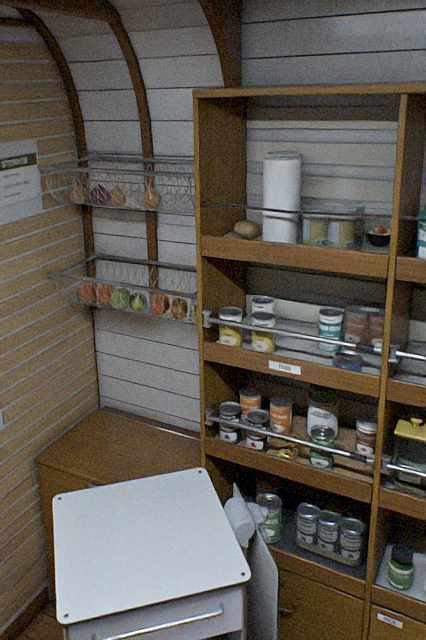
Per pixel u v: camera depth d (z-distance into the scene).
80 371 2.552
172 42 1.947
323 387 1.980
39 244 2.241
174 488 1.676
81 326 2.523
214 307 1.942
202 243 1.801
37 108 2.152
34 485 2.379
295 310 2.087
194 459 2.280
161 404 2.524
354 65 1.793
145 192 2.063
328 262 1.619
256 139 2.008
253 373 2.255
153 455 2.313
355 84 1.502
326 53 1.825
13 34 2.019
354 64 1.792
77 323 2.496
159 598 1.323
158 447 2.362
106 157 2.285
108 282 2.095
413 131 1.545
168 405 2.506
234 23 1.883
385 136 1.802
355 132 1.842
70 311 2.447
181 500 1.628
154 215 2.274
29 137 2.134
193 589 1.343
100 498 1.647
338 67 1.817
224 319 1.876
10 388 2.199
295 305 2.082
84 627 1.311
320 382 1.725
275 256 1.692
